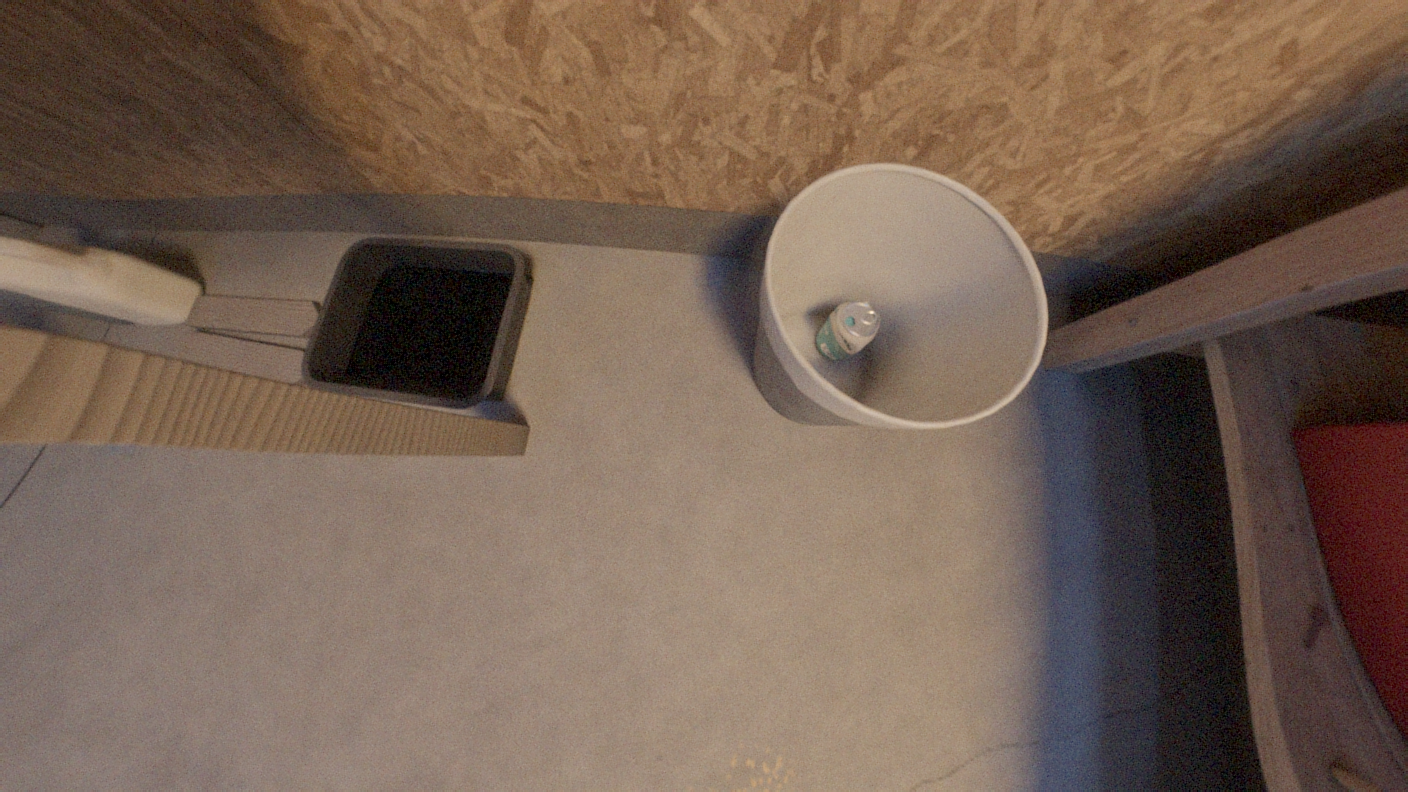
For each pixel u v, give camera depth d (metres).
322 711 0.425
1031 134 0.317
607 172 0.442
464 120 0.372
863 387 0.557
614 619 0.474
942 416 0.289
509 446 0.485
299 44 0.276
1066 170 0.348
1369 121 0.226
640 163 0.423
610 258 0.615
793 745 0.433
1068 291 0.580
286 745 0.408
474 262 0.568
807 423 0.488
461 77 0.321
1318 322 0.373
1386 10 0.174
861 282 0.474
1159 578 0.481
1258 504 0.313
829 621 0.475
